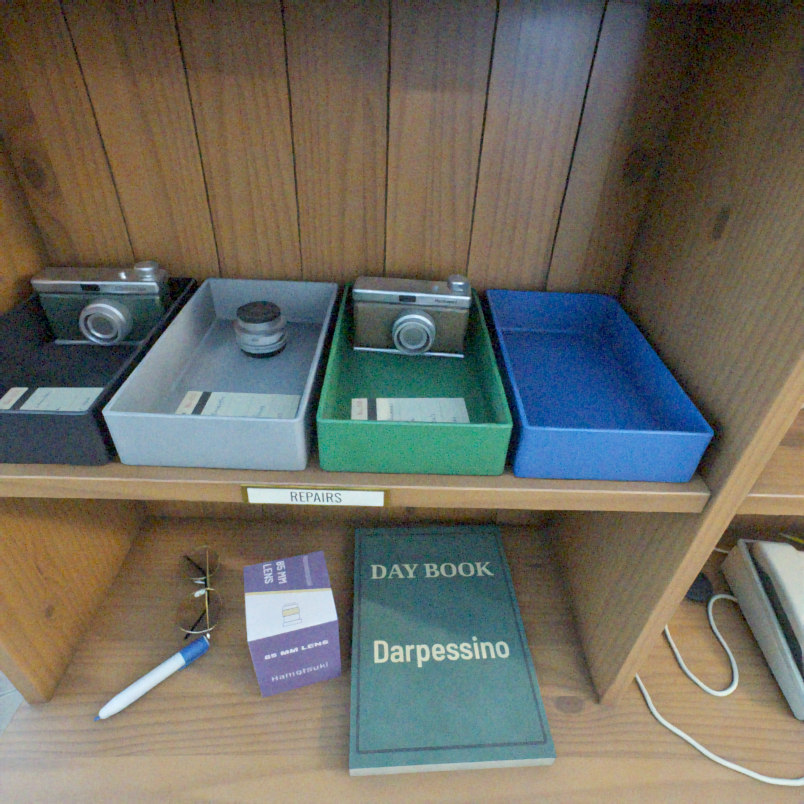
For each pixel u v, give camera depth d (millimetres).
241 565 714
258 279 556
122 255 537
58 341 506
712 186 405
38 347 499
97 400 367
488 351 452
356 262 546
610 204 514
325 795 508
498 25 428
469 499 391
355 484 382
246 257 542
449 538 740
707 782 535
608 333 559
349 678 598
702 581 720
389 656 597
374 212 516
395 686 570
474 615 644
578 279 561
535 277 559
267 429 363
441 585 677
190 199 506
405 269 552
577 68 447
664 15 426
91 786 507
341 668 607
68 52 435
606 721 575
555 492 388
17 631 510
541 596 698
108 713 548
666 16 426
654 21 428
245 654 614
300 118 465
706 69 420
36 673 540
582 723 572
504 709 557
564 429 367
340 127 470
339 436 369
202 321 528
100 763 521
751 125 364
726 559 729
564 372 513
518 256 545
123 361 491
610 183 502
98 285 474
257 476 383
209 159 485
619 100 461
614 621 553
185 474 381
